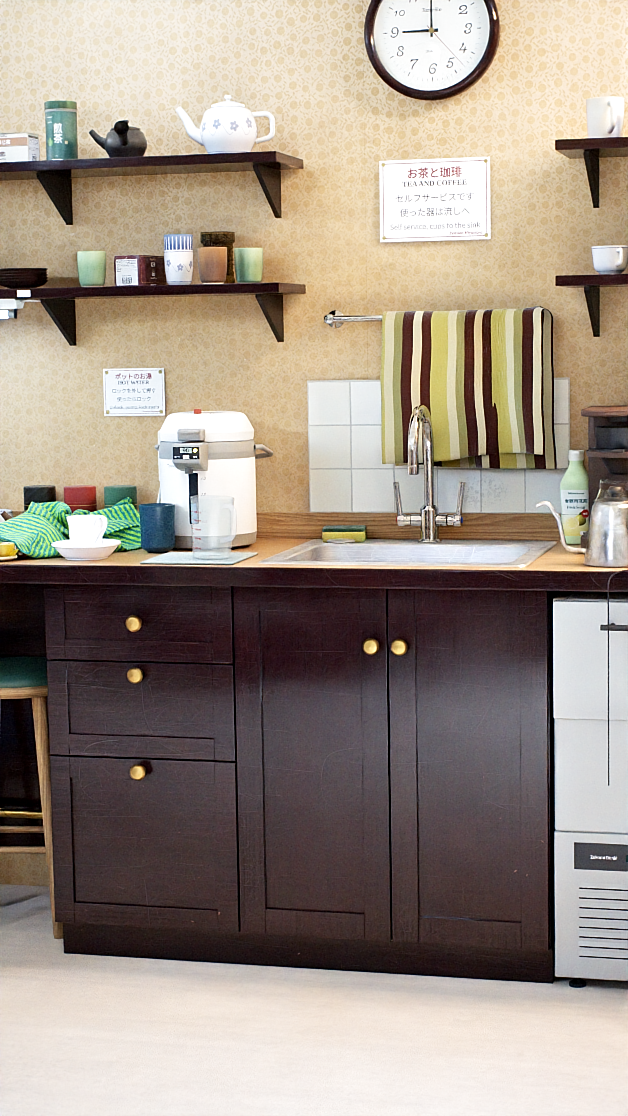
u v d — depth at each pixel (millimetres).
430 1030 3911
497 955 4200
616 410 4199
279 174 4629
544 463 4512
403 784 4158
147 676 4270
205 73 4665
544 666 4058
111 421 4815
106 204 4759
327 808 4212
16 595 4897
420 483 4635
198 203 4703
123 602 4265
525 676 4070
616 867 4067
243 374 4722
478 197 4535
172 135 4701
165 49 4682
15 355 4856
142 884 4333
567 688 4033
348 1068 3716
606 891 4080
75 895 4375
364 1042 3851
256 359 4710
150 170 4587
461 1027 3925
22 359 4853
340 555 4548
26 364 4852
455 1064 3727
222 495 4455
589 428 4383
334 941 4285
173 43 4676
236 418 4478
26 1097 3602
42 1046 3860
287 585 4125
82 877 4366
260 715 4218
